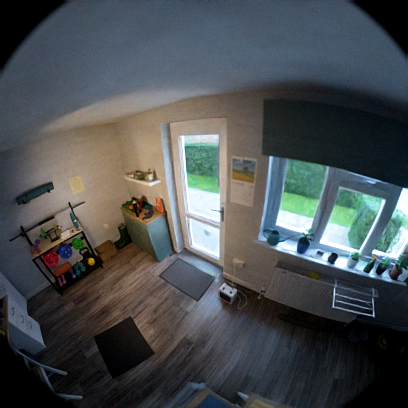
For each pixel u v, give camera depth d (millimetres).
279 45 316
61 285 1540
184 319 1527
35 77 210
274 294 1505
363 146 639
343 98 642
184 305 1704
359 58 217
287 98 870
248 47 362
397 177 539
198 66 544
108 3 103
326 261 1143
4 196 934
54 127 1061
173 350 1169
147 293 1834
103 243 2506
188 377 904
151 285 1962
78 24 121
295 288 1311
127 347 1113
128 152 2309
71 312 1313
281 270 1327
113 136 2274
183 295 1841
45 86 300
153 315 1546
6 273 910
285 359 978
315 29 184
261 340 1234
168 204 2179
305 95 788
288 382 739
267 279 1661
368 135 592
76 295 1580
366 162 664
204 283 2014
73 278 1736
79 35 158
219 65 537
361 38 132
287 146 961
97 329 1223
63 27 104
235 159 1316
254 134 1132
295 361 927
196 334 1356
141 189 2489
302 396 555
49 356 639
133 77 563
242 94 1036
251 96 1006
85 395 451
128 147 2254
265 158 1163
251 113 1069
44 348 689
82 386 528
